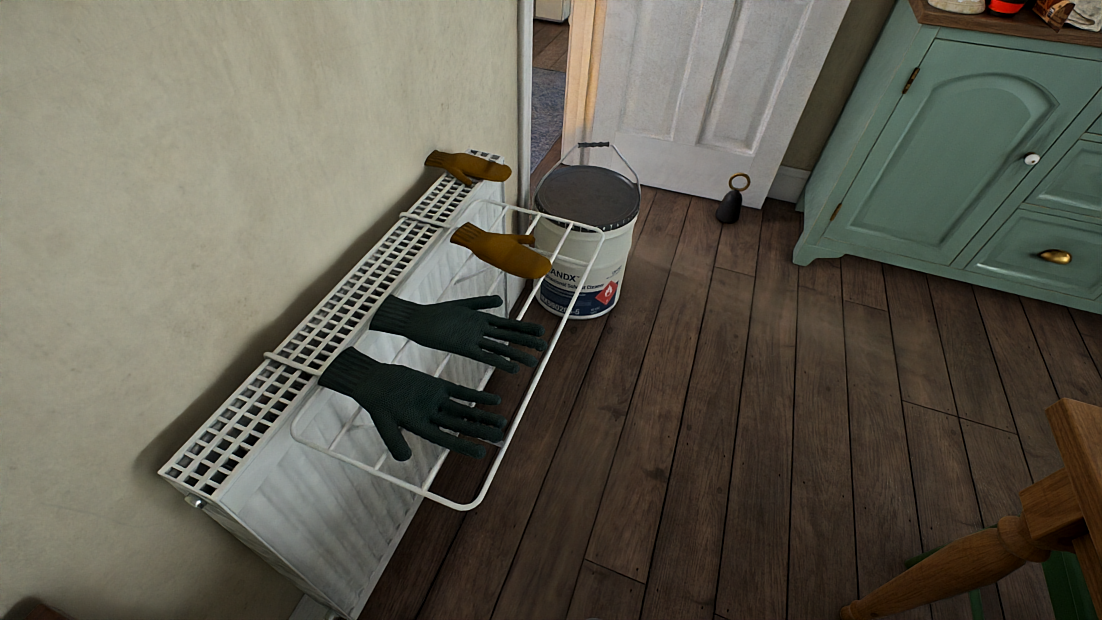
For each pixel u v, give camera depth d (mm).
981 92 1367
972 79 1359
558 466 1343
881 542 1227
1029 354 1650
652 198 2216
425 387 575
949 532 1247
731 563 1186
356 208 797
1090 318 1770
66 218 427
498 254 741
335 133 704
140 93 454
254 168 593
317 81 646
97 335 478
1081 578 758
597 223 1427
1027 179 1462
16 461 444
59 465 479
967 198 1558
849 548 1216
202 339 592
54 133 403
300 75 618
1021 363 1623
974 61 1325
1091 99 1292
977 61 1323
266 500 597
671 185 2229
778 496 1301
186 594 686
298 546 692
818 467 1358
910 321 1739
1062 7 1184
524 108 1312
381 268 809
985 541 758
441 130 979
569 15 3639
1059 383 1571
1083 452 579
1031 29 1233
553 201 1499
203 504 540
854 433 1432
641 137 2121
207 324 593
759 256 1961
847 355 1628
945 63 1350
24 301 416
